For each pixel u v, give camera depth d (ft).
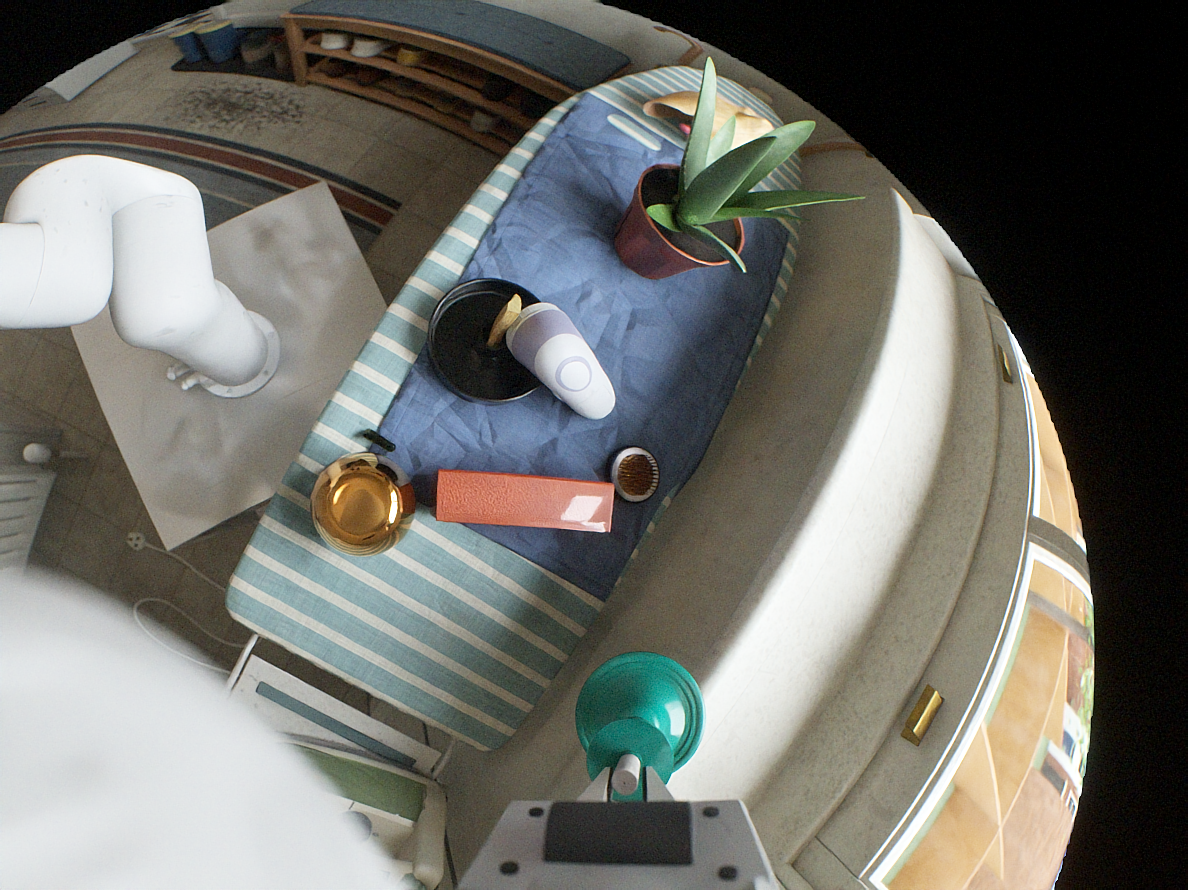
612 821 0.472
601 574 1.729
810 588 1.098
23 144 2.343
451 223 1.318
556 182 1.243
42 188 0.606
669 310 1.421
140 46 1.731
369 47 2.081
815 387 1.303
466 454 1.569
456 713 1.886
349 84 2.754
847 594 1.112
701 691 1.182
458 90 2.465
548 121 1.143
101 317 1.801
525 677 1.858
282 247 1.785
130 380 1.928
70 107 2.242
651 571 1.859
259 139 3.078
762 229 1.276
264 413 2.045
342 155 3.239
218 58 2.287
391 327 1.423
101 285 0.863
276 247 1.782
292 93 2.856
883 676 1.072
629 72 1.963
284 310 1.893
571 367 1.175
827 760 1.151
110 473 4.109
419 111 2.950
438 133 3.189
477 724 1.908
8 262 0.611
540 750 1.979
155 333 1.097
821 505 1.029
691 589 1.580
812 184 1.472
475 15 1.468
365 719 1.930
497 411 1.527
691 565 1.636
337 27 1.672
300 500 1.591
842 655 1.175
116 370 1.903
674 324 1.439
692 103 0.846
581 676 1.977
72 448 3.984
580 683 1.958
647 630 1.713
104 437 3.990
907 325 0.832
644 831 0.451
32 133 2.277
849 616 1.136
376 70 2.634
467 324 1.397
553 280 1.380
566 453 1.586
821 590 1.103
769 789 1.299
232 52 2.274
